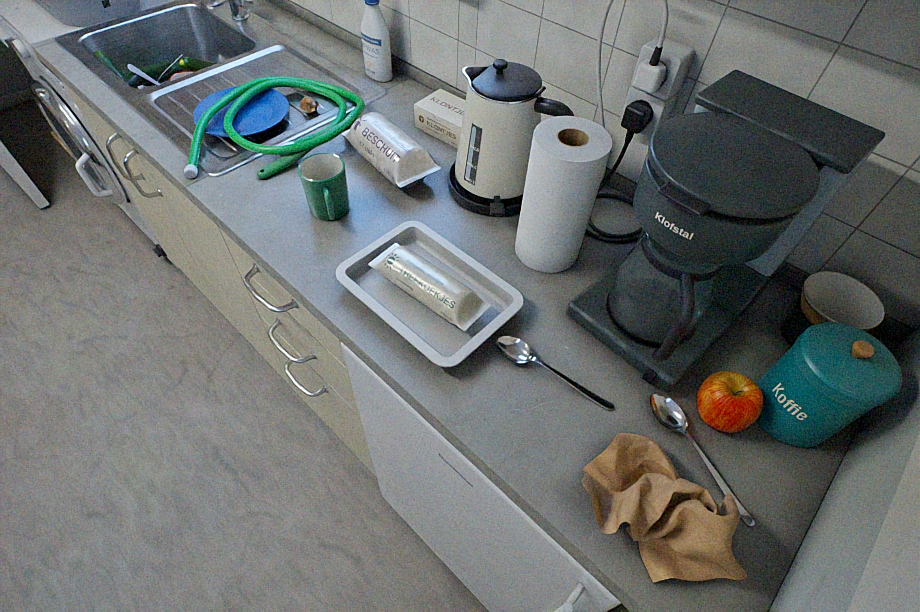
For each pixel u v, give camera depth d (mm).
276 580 1361
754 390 653
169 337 1829
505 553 854
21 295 1929
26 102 2732
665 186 522
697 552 549
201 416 1644
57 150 2482
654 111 811
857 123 587
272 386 1717
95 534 1420
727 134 570
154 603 1321
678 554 581
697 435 684
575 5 850
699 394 686
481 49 1044
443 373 734
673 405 700
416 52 1184
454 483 831
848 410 591
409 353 753
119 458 1553
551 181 718
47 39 1317
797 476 653
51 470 1526
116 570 1366
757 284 709
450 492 882
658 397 708
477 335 740
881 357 595
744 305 744
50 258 2048
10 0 1567
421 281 767
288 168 1015
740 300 743
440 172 1018
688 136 567
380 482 1339
